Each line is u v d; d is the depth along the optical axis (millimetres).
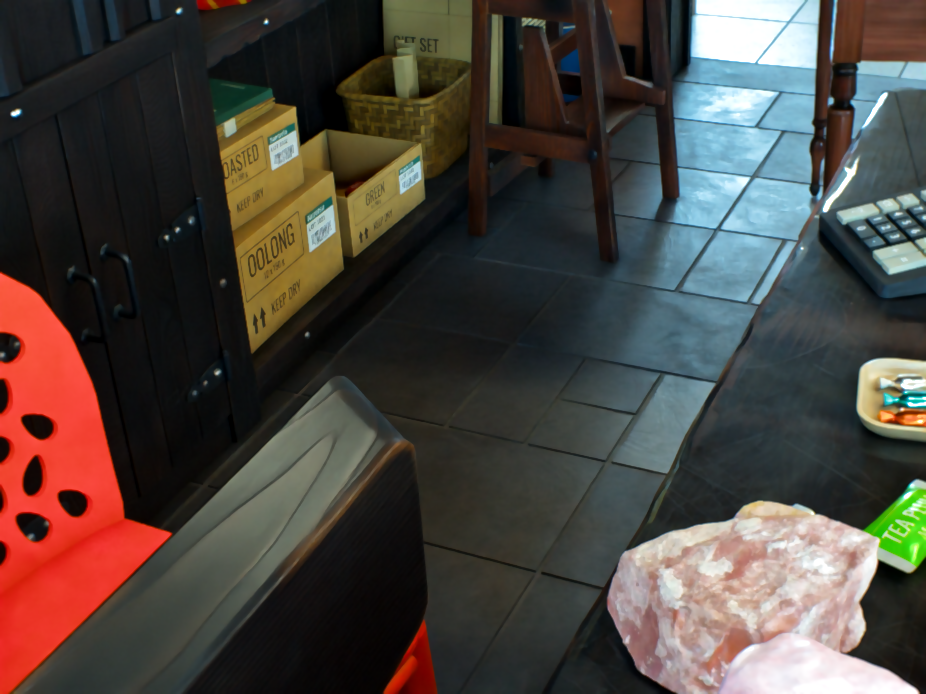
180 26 2014
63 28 1789
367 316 2734
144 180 2002
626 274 2819
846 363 1097
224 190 2193
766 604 776
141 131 1975
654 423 2347
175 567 668
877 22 2106
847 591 776
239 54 2757
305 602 729
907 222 1246
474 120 2866
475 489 2213
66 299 1891
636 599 826
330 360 2591
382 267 2743
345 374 2543
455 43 3183
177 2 1997
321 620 750
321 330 2563
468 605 1973
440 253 2957
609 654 828
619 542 2076
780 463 986
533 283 2809
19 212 1776
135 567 1413
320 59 3042
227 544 694
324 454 764
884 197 1305
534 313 2701
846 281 1214
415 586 860
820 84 2942
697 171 3247
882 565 884
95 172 1899
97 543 1451
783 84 3716
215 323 2237
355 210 2702
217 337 2249
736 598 786
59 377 1420
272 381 2491
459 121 3083
